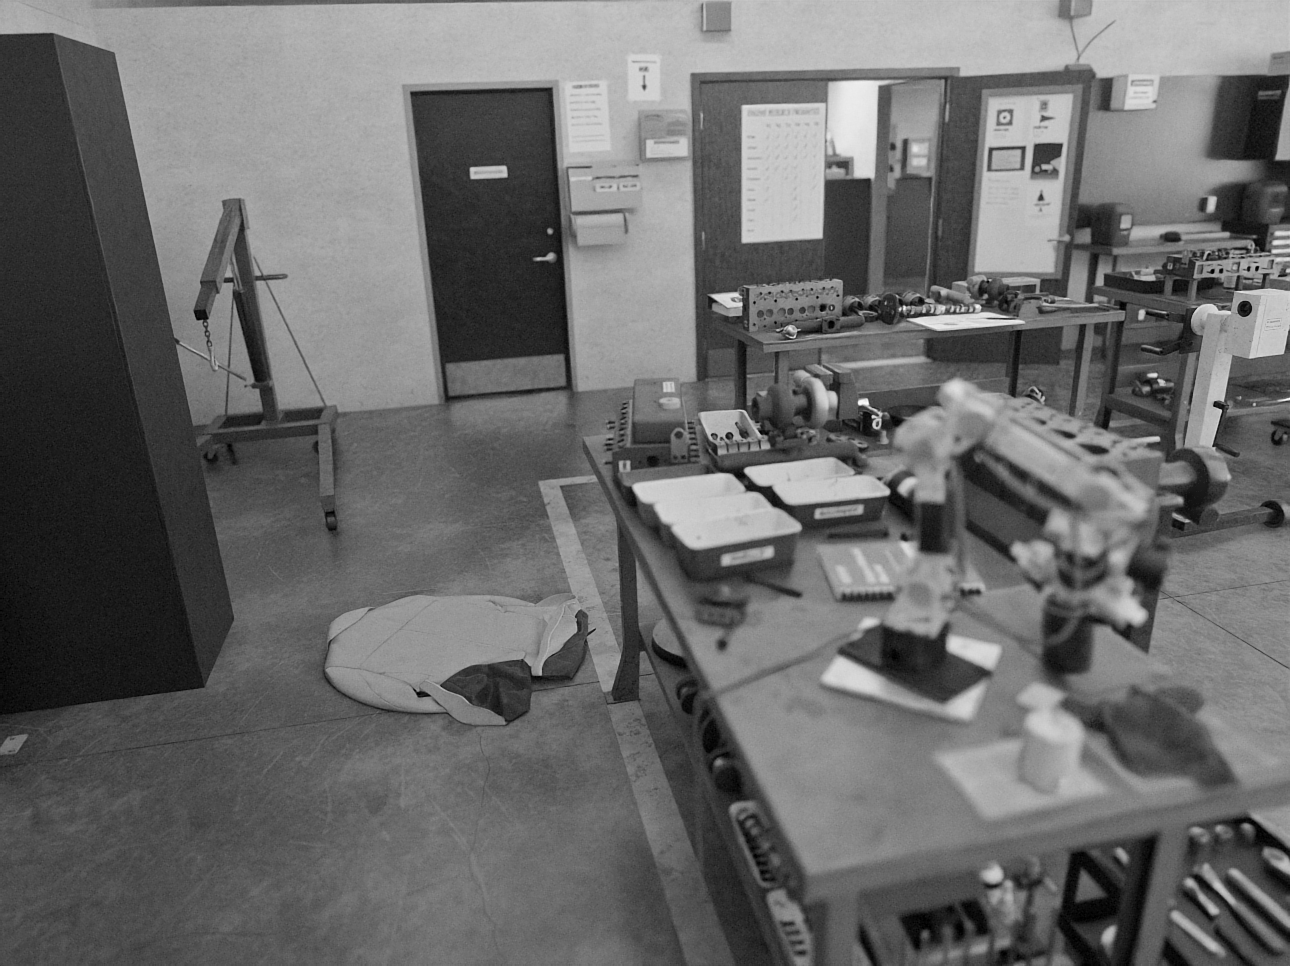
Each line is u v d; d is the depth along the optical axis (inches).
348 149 231.10
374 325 246.54
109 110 108.68
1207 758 47.96
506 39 230.19
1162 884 53.96
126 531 112.87
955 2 249.67
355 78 226.16
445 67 229.46
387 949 80.22
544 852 90.75
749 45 242.51
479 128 239.22
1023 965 61.36
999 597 67.14
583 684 119.13
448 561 156.81
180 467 121.54
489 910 84.00
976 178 259.81
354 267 240.66
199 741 110.34
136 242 113.49
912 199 443.68
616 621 134.69
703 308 263.63
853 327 166.01
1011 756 49.85
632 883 86.47
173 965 79.33
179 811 98.43
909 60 252.33
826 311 168.69
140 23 213.16
